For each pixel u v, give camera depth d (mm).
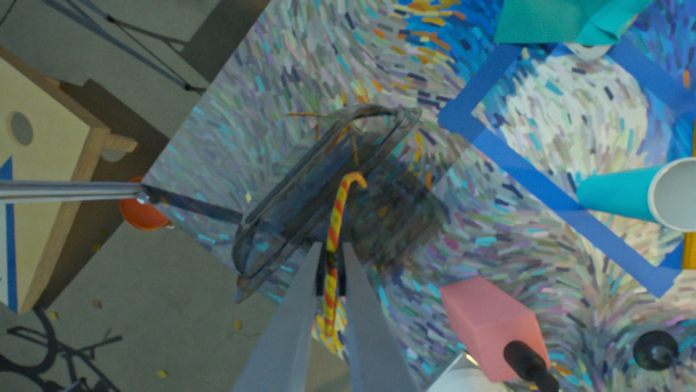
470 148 408
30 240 1175
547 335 419
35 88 997
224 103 426
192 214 441
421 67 405
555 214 406
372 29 405
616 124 393
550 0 372
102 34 856
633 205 314
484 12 394
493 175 408
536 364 261
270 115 423
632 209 318
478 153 408
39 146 1053
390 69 408
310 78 416
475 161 409
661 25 381
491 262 417
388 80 409
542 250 411
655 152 392
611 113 393
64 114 999
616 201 336
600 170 399
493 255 416
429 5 398
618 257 405
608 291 409
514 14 376
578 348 417
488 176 409
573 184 402
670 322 406
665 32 381
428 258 422
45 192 296
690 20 378
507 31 387
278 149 426
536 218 408
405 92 408
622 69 388
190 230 443
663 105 388
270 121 424
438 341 430
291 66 416
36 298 1331
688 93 384
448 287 411
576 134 397
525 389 426
